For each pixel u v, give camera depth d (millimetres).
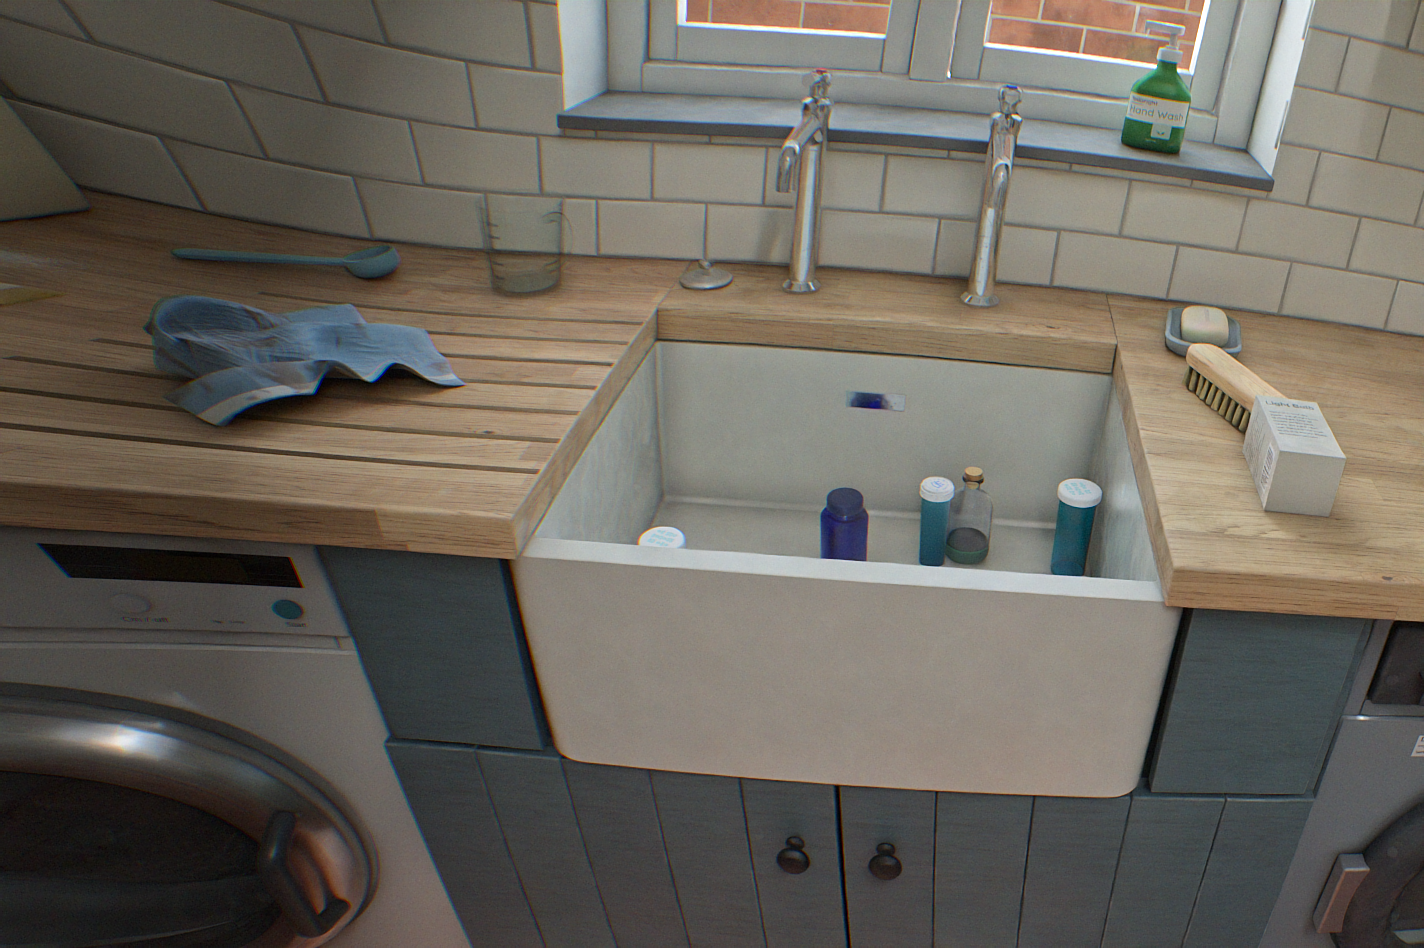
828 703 884
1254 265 1371
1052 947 1155
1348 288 1415
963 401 1219
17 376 712
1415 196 1354
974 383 1210
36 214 925
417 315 940
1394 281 1422
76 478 631
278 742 839
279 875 824
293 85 978
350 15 953
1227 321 1268
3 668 754
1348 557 931
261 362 736
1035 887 1089
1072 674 917
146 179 1008
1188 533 906
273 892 832
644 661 819
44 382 713
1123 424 1143
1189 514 933
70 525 639
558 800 902
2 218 903
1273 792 1074
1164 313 1335
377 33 964
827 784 954
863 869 1029
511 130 1045
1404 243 1391
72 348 757
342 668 808
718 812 949
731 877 1003
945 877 1056
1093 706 943
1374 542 963
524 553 737
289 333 758
